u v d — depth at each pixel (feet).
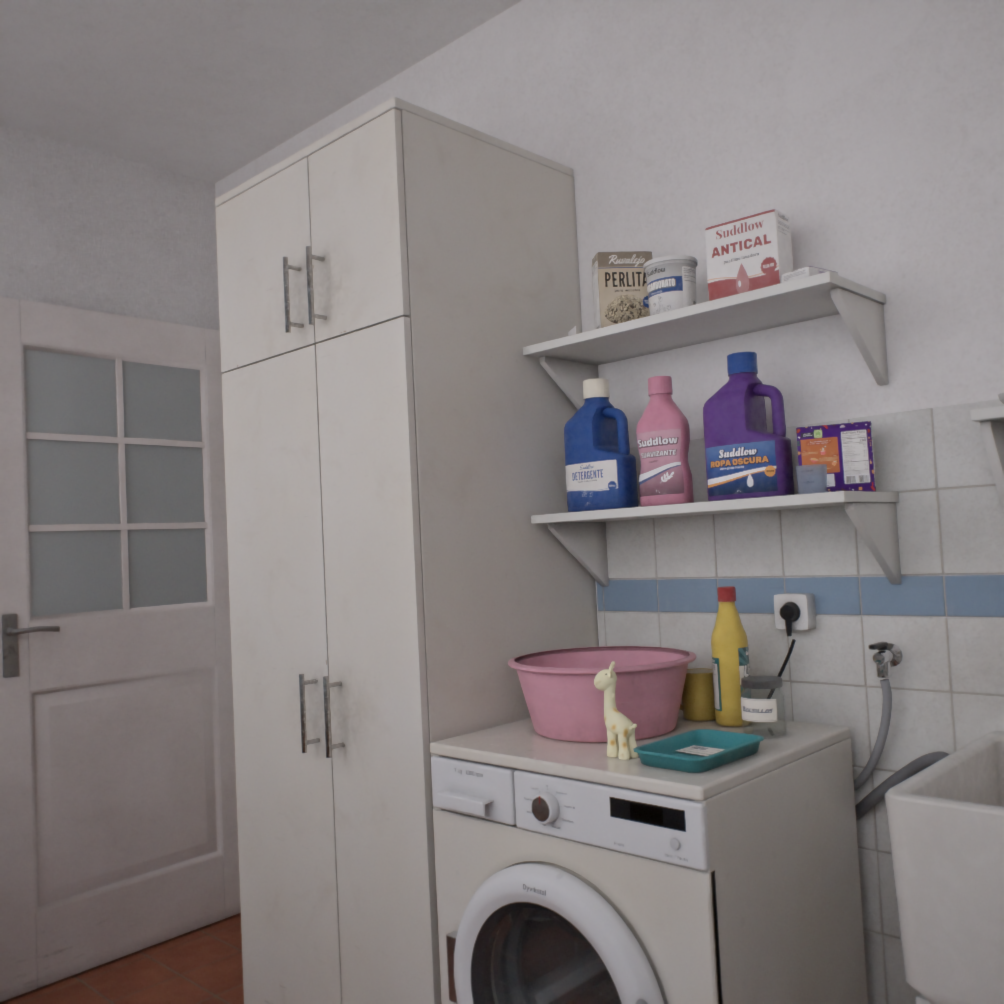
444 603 6.106
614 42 7.139
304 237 6.787
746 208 6.369
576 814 5.007
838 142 5.923
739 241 5.906
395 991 6.086
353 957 6.395
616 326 6.147
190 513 10.420
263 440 7.167
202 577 10.478
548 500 6.925
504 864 5.394
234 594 7.463
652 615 6.883
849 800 5.624
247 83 8.941
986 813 3.813
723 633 5.890
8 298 9.075
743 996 4.623
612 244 7.154
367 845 6.287
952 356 5.451
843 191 5.901
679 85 6.738
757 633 6.296
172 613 10.127
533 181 7.046
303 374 6.798
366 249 6.288
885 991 5.709
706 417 5.995
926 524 5.536
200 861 10.180
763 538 6.265
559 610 6.931
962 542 5.397
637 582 6.976
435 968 5.853
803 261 6.086
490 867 5.472
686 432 6.160
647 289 6.286
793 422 6.135
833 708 5.931
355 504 6.374
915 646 5.581
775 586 6.206
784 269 5.796
